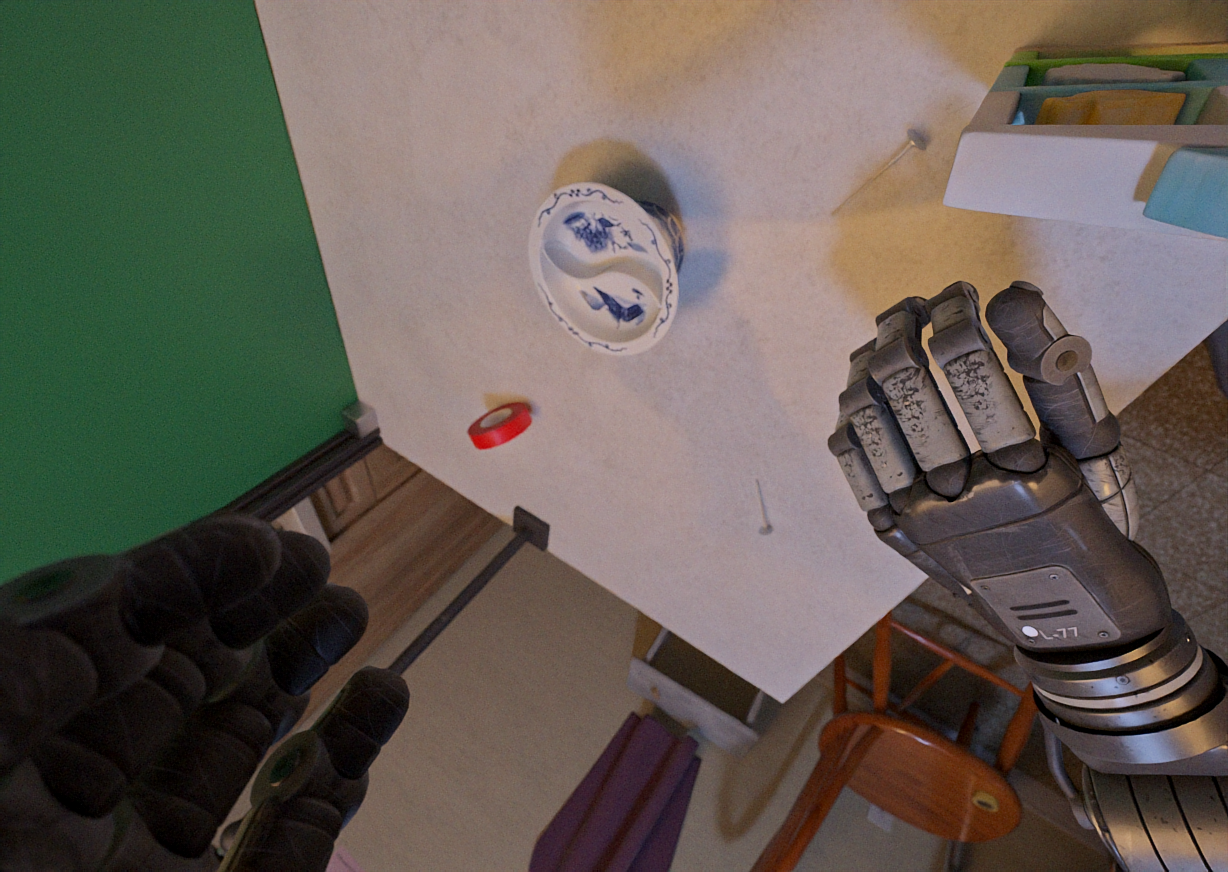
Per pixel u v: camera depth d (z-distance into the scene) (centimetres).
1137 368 31.4
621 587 77.8
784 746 170.6
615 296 42.1
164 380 60.6
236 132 54.7
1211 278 27.6
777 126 33.9
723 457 52.7
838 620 57.5
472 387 68.4
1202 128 13.3
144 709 7.2
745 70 33.1
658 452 57.2
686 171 38.6
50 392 52.2
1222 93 16.0
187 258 56.5
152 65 46.8
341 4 45.7
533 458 70.5
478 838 144.4
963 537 20.9
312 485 82.8
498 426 60.3
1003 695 159.2
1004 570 20.9
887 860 153.8
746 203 37.6
